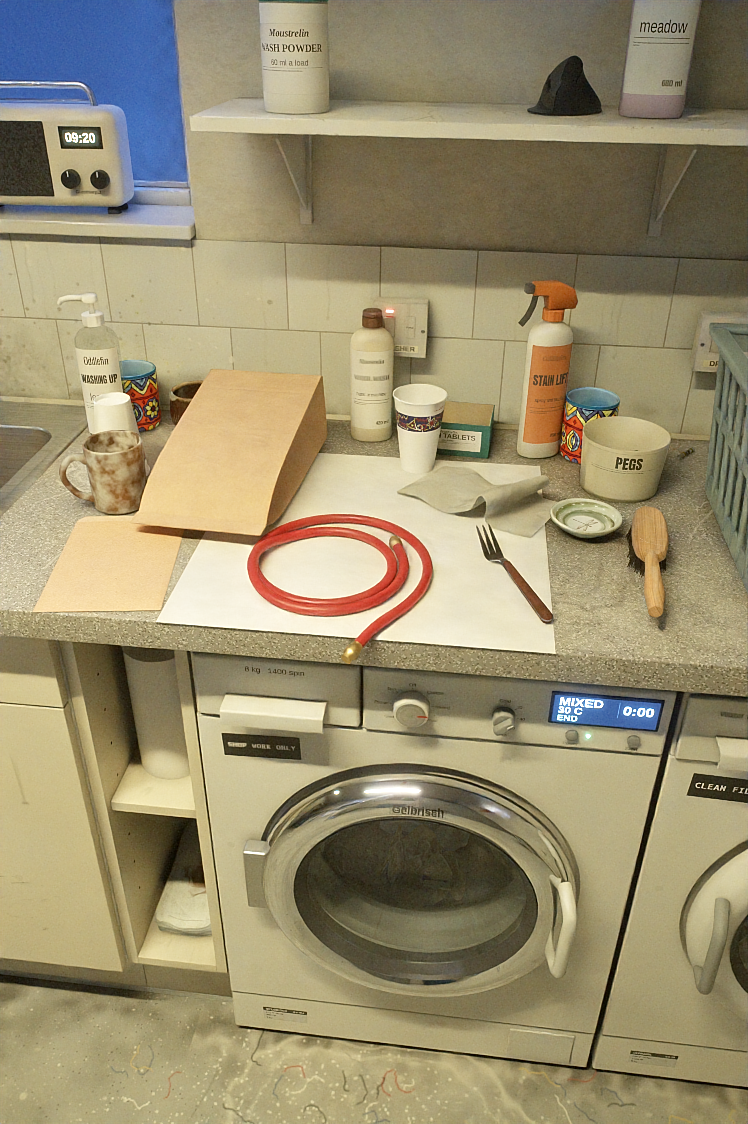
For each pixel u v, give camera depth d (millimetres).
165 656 1259
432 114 1152
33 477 1347
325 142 1335
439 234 1385
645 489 1295
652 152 1291
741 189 1303
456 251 1387
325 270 1426
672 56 1091
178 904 1546
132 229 1411
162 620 1048
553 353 1335
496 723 1107
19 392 1601
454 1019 1477
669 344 1423
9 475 1552
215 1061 1525
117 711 1334
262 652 1053
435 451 1367
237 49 1285
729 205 1316
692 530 1239
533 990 1409
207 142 1355
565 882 1207
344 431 1508
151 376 1464
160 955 1506
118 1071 1509
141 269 1460
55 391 1592
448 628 1040
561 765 1157
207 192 1392
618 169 1308
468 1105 1468
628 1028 1431
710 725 1090
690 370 1441
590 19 1216
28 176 1429
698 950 1251
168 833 1624
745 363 1096
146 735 1329
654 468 1279
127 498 1249
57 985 1638
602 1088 1493
